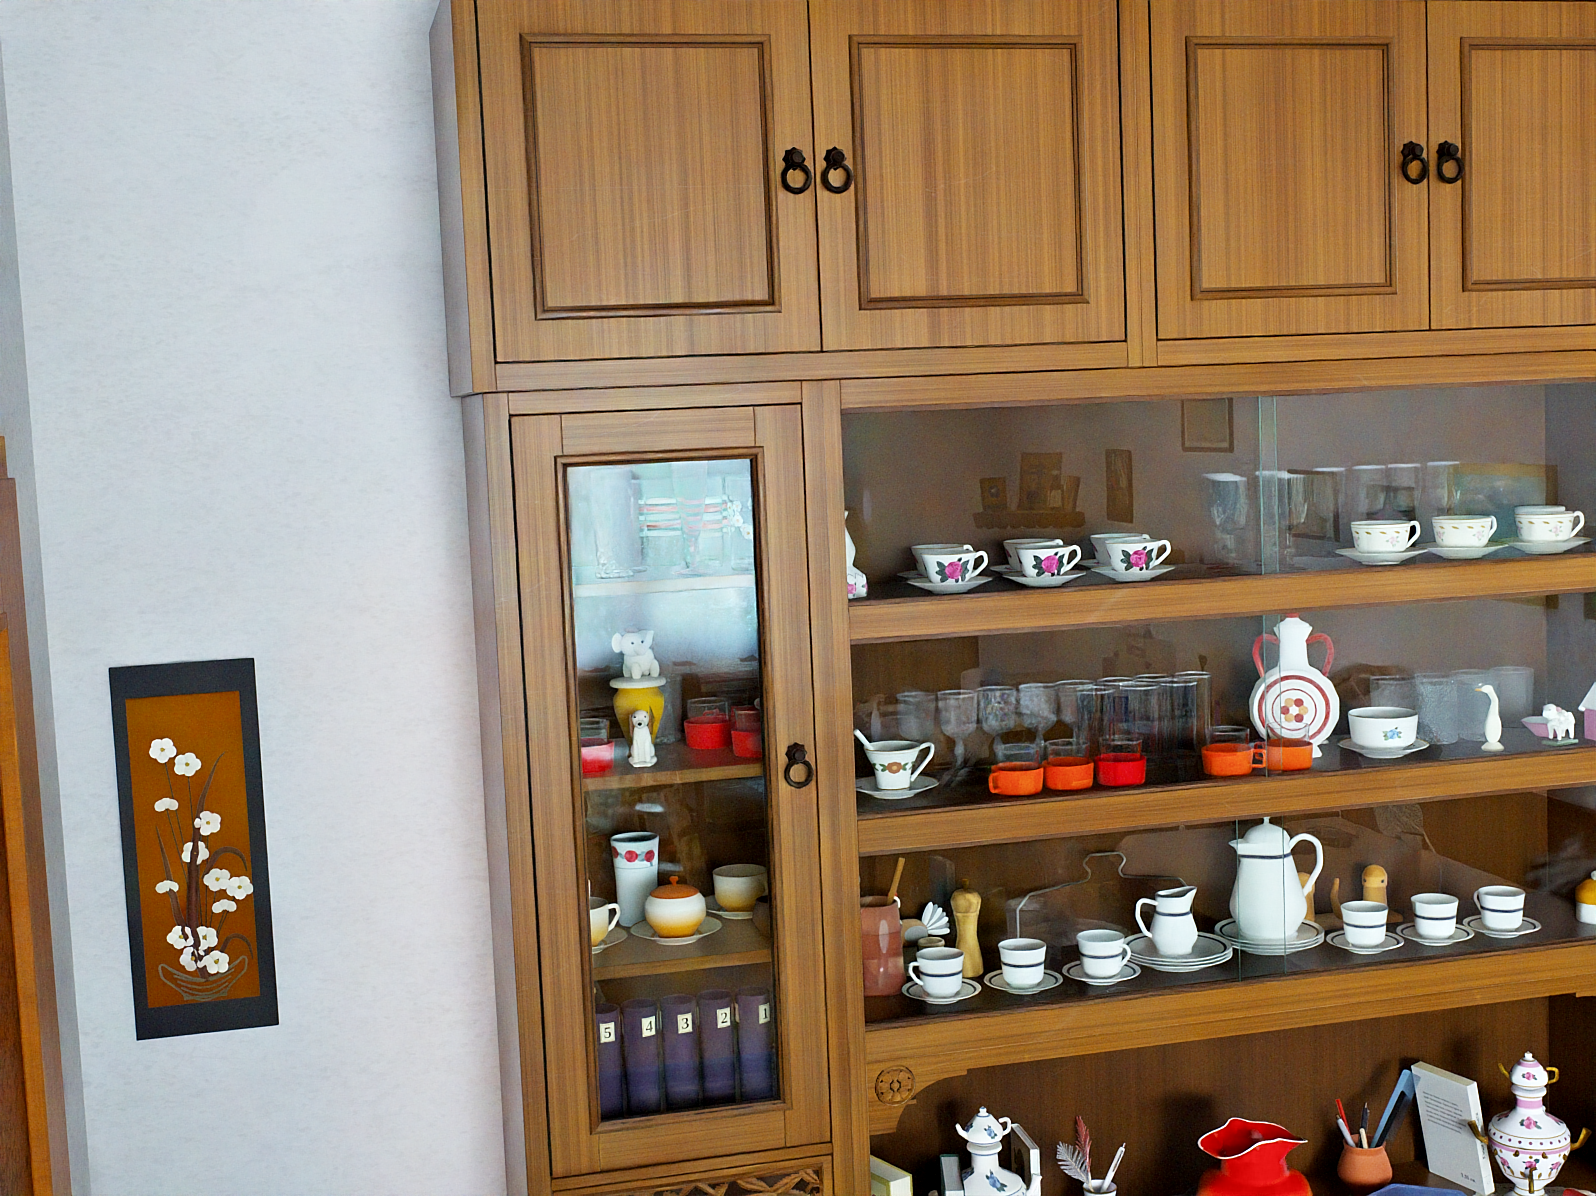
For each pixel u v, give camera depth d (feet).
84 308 9.089
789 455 8.768
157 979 9.336
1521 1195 10.380
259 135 9.210
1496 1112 11.199
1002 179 8.763
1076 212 8.851
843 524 8.953
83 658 9.214
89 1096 9.383
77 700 9.223
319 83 9.256
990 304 8.776
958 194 8.720
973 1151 9.843
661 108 8.375
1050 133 8.799
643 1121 8.842
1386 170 9.198
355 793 9.566
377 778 9.585
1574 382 9.819
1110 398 9.234
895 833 9.137
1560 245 9.459
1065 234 8.855
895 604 9.045
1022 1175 10.249
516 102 8.228
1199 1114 10.749
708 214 8.460
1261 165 9.055
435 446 9.522
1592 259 9.507
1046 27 8.754
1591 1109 10.899
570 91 8.278
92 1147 9.406
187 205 9.160
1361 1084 10.975
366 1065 9.687
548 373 8.351
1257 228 9.075
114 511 9.193
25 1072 7.395
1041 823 9.307
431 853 9.678
